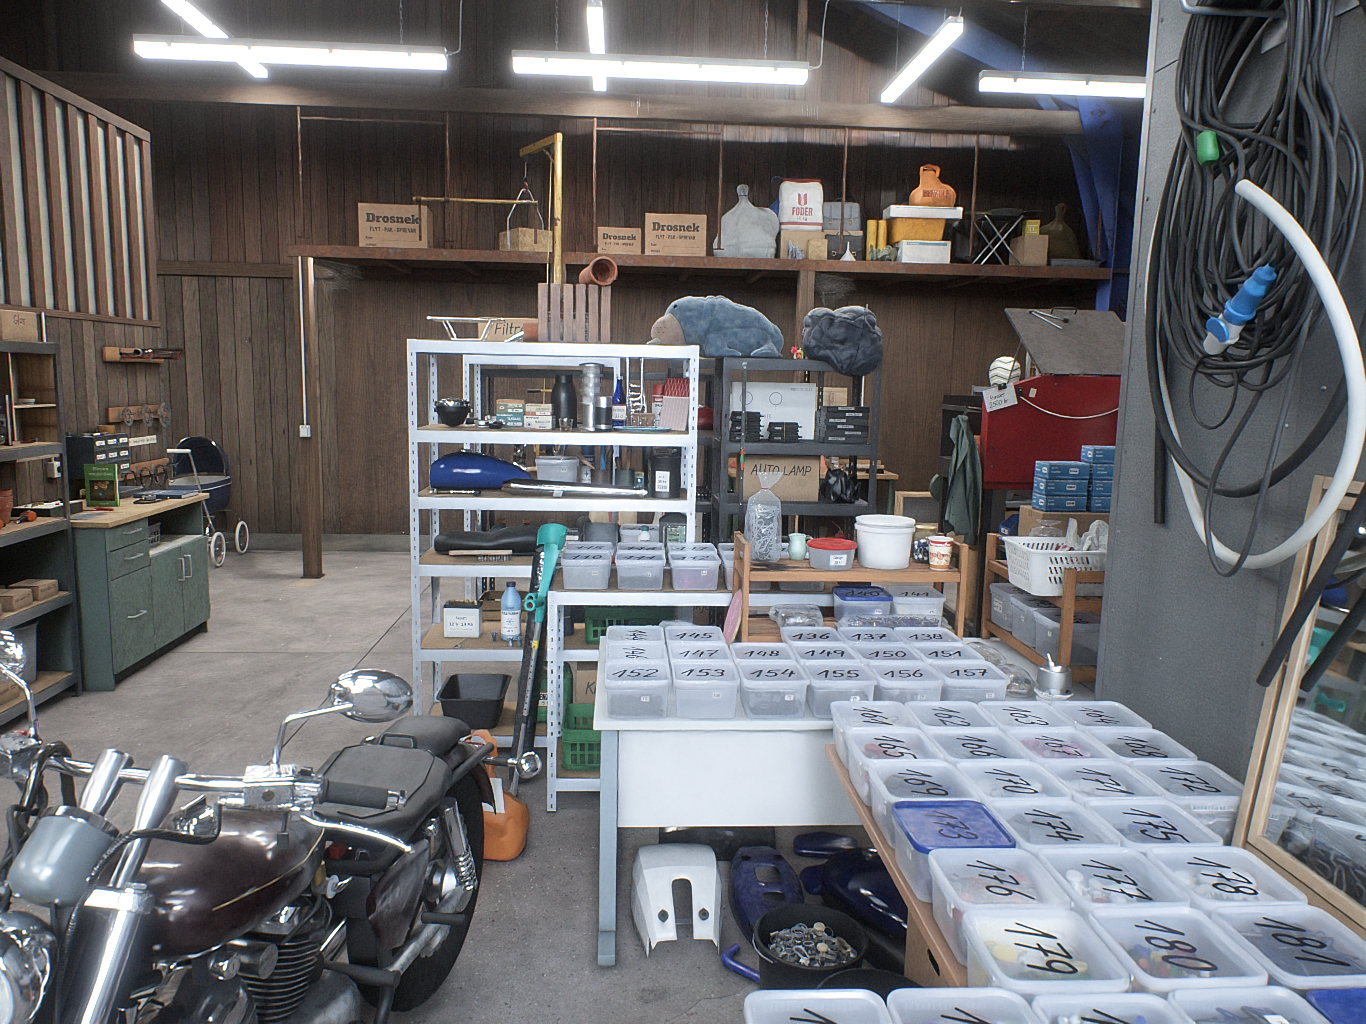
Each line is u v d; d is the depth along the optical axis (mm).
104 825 1358
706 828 3392
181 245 8518
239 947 1786
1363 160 1676
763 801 2877
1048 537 3282
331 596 7184
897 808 1923
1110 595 2710
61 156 5550
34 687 4656
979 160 8836
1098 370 5742
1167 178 2296
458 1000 2608
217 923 1524
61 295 5516
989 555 3642
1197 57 2063
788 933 2582
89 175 5821
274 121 8431
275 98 7324
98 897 1338
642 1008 2592
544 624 3905
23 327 4542
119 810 3675
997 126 7678
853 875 2853
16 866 1296
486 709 4203
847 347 4236
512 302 8758
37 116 5318
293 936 1919
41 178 5362
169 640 5585
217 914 1524
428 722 2522
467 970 2740
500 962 2780
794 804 2884
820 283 8704
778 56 8602
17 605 4470
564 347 3954
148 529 5564
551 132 8575
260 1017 1852
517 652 4120
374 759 2331
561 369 6110
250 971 1766
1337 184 1725
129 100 7308
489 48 8447
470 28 8414
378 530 8970
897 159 8788
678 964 2788
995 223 8183
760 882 3037
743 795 2871
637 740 2827
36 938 1250
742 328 4325
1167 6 2463
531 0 8413
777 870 3324
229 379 8702
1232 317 1856
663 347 3979
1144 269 2555
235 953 1595
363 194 8551
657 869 2932
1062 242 8369
